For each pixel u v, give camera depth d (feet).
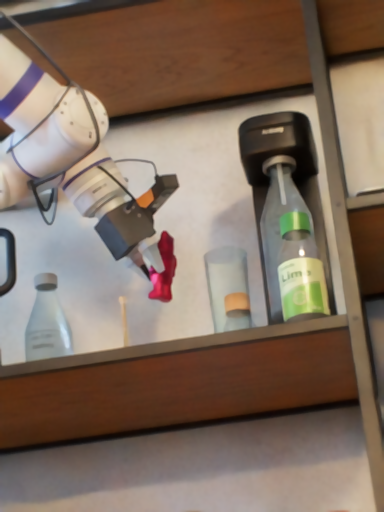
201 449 7.531
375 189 6.612
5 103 6.844
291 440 7.457
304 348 6.602
